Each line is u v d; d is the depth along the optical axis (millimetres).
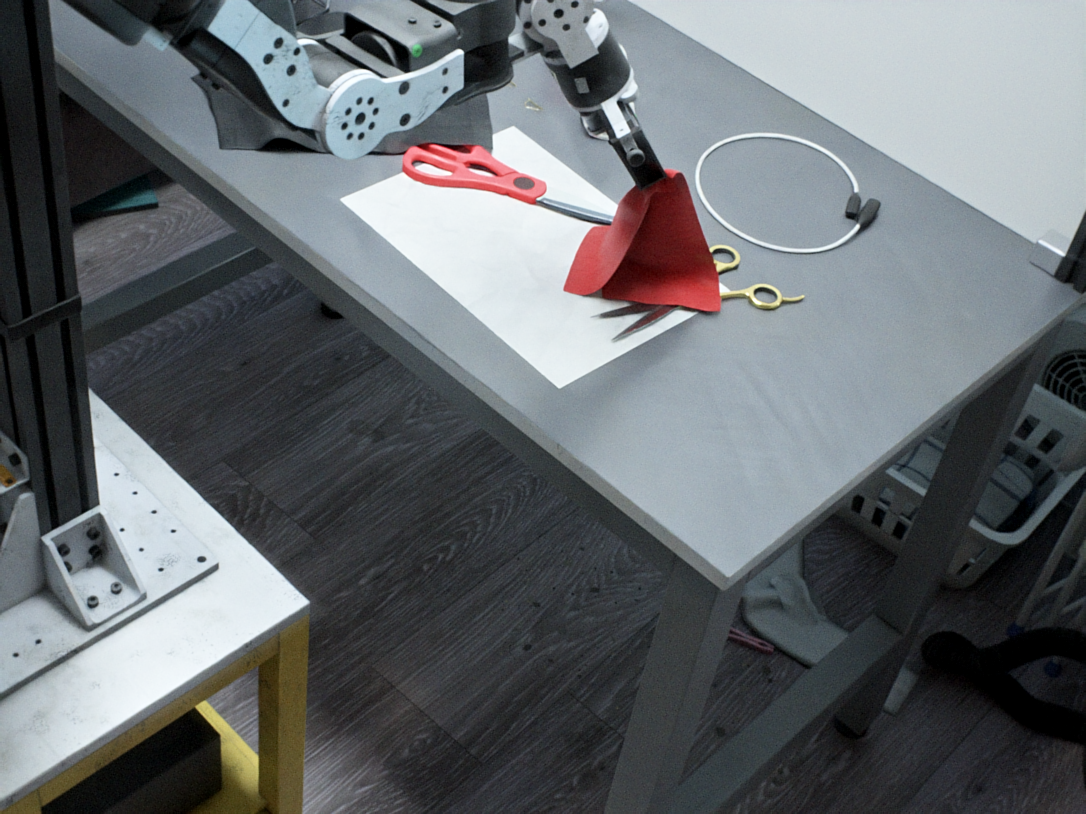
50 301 1226
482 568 2121
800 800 1922
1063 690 2082
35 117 1113
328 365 2361
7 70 1074
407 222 1455
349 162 1510
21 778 1304
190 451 2212
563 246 1455
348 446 2250
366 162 1512
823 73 1624
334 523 2149
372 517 2163
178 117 1531
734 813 1900
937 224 1541
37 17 1066
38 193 1155
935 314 1444
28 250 1180
